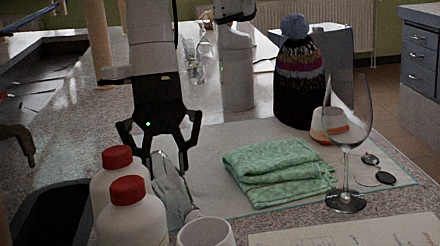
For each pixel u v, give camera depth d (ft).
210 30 7.566
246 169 2.506
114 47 6.465
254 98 3.881
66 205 2.709
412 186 2.547
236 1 3.520
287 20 3.299
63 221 2.724
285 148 2.840
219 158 2.946
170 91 2.231
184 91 4.364
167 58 2.235
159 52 2.212
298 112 3.346
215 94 4.241
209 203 2.438
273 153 2.779
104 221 1.570
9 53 6.284
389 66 15.328
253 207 2.385
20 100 5.291
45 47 7.468
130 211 1.579
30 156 2.101
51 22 12.380
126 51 6.185
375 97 12.301
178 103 2.309
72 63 6.936
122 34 7.367
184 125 3.524
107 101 4.158
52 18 12.360
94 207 1.845
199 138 3.267
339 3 14.082
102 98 4.248
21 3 12.073
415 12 9.090
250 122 3.527
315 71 3.270
